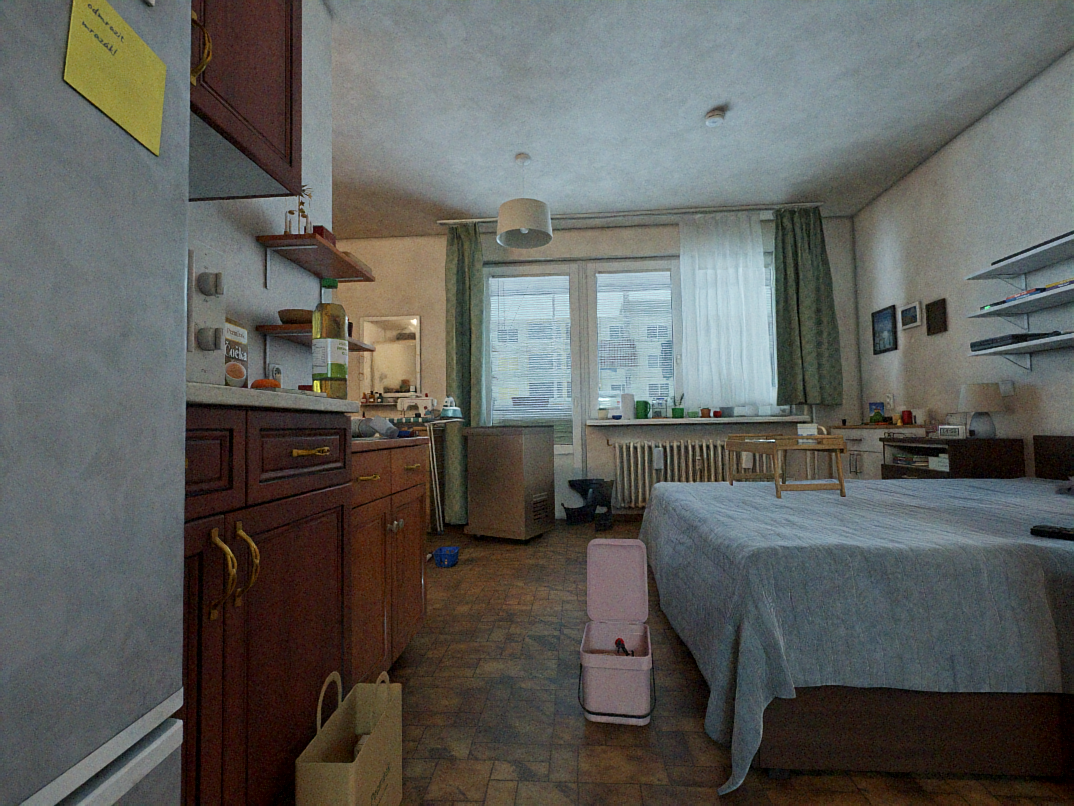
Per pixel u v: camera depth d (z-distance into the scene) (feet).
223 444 2.619
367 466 4.839
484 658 6.035
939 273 11.155
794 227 13.567
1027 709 3.713
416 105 9.225
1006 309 8.687
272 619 3.000
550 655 6.082
